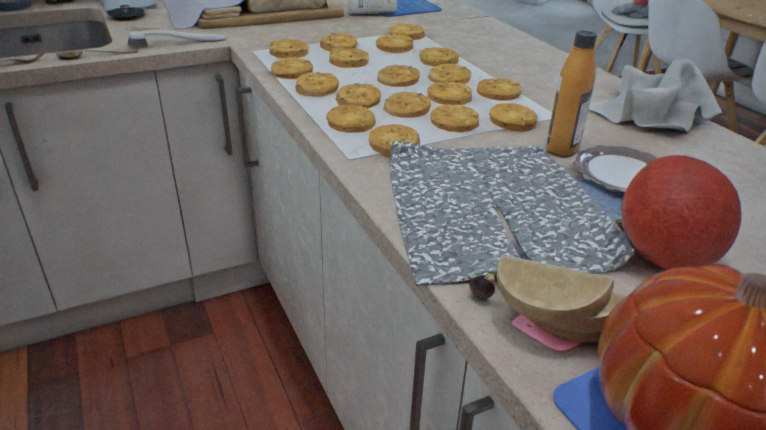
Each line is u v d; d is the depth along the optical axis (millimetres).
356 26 1833
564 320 710
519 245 931
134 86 1614
